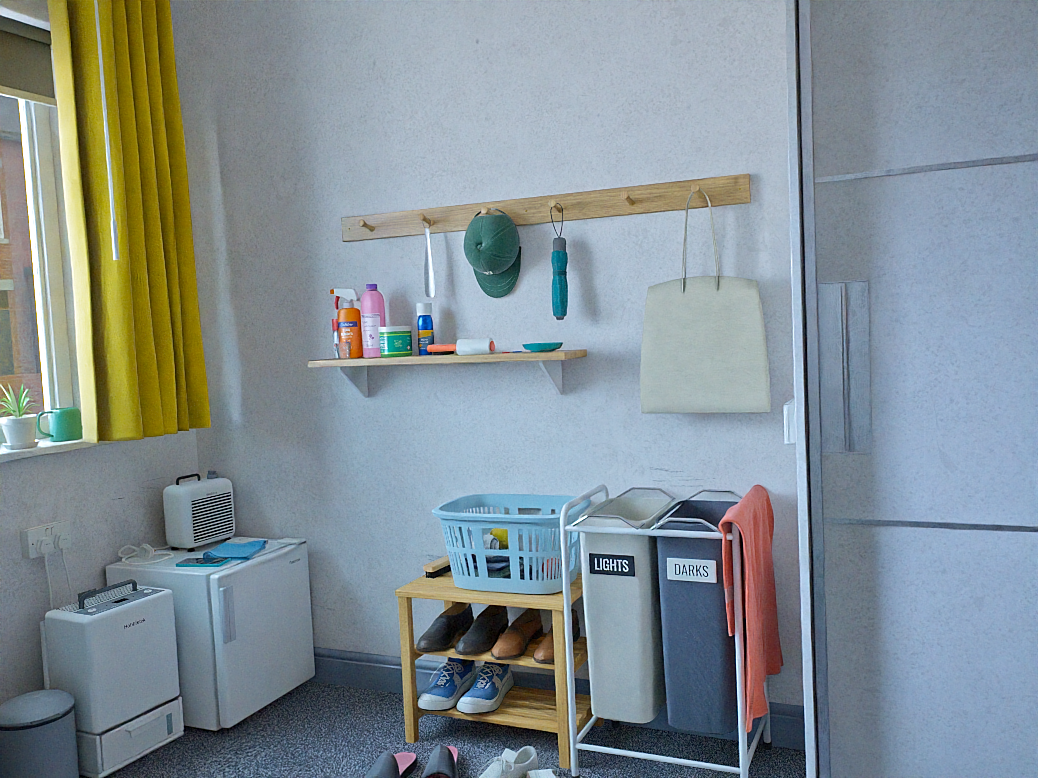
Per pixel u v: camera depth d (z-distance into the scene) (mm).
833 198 1870
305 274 3120
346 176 3023
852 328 1891
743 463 2571
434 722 2843
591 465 2755
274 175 3139
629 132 2628
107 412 2767
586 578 2407
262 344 3216
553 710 2661
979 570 1815
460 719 2852
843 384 1882
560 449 2791
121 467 3058
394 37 2911
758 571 2369
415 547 3028
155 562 2943
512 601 2527
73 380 3098
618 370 2697
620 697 2397
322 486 3160
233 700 2807
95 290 2770
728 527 2220
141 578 2886
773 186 2480
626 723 2757
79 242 2728
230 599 2779
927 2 1775
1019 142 1731
